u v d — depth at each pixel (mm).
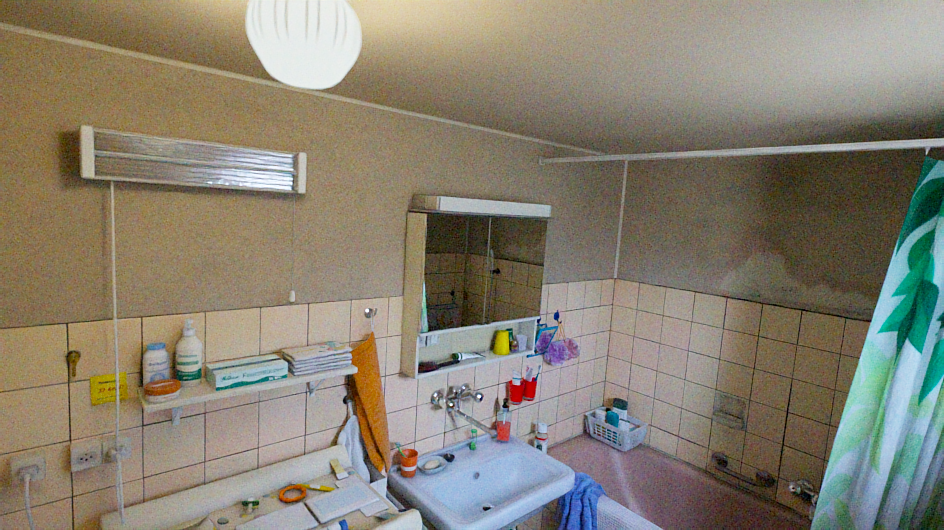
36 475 1145
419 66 1170
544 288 2352
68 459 1215
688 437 2447
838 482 1486
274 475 1486
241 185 1327
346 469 1608
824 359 2002
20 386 1138
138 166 1171
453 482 1875
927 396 1268
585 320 2611
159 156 1196
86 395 1223
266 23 624
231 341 1435
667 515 2438
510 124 1867
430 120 1804
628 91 1277
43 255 1140
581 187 2452
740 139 1875
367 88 1429
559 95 1367
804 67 1002
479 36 943
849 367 1939
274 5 618
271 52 646
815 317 2023
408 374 1801
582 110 1541
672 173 2486
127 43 1134
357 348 1658
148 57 1222
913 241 1311
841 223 1953
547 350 2376
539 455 2066
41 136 1112
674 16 795
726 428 2305
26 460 1131
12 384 1128
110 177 1141
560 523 2127
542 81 1234
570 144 2289
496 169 2054
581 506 2087
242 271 1436
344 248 1641
